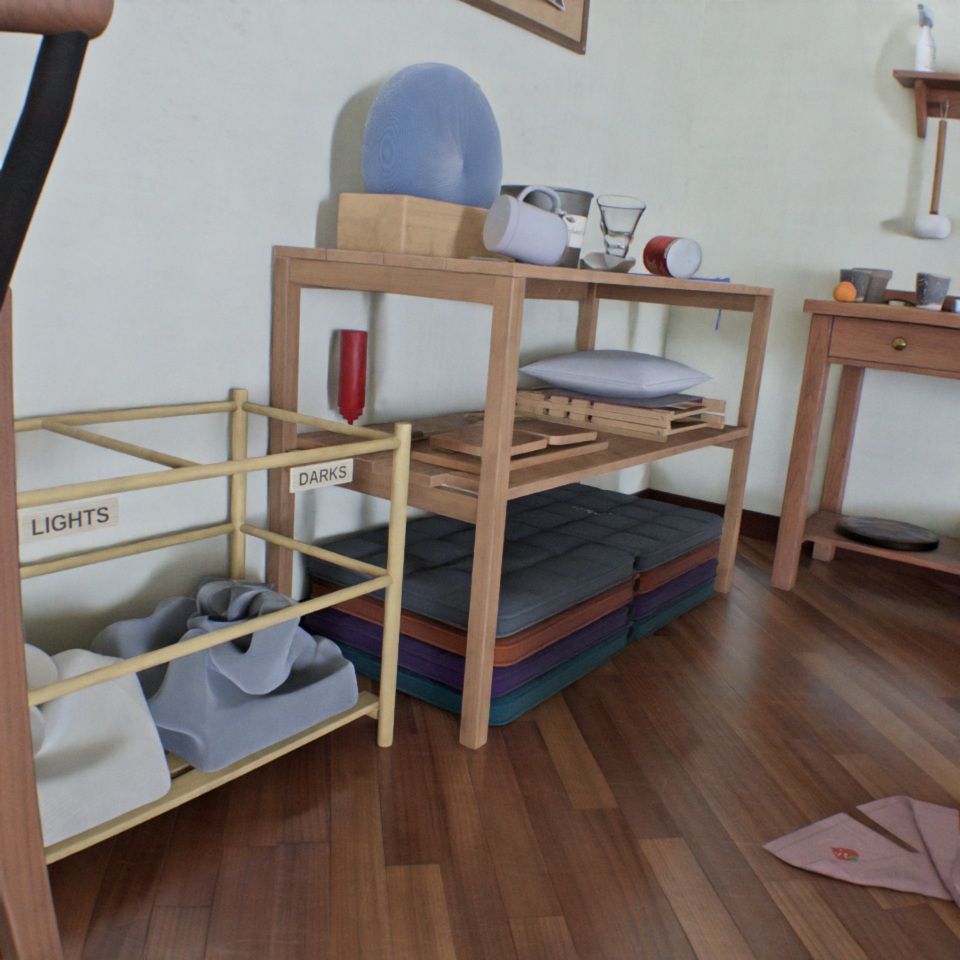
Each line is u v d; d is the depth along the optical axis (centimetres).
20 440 138.7
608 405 213.7
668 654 205.8
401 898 119.3
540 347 253.6
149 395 156.0
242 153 161.6
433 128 162.8
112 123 140.1
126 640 144.9
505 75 217.6
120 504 155.5
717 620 229.6
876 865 132.2
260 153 164.8
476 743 157.8
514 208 153.5
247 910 114.2
